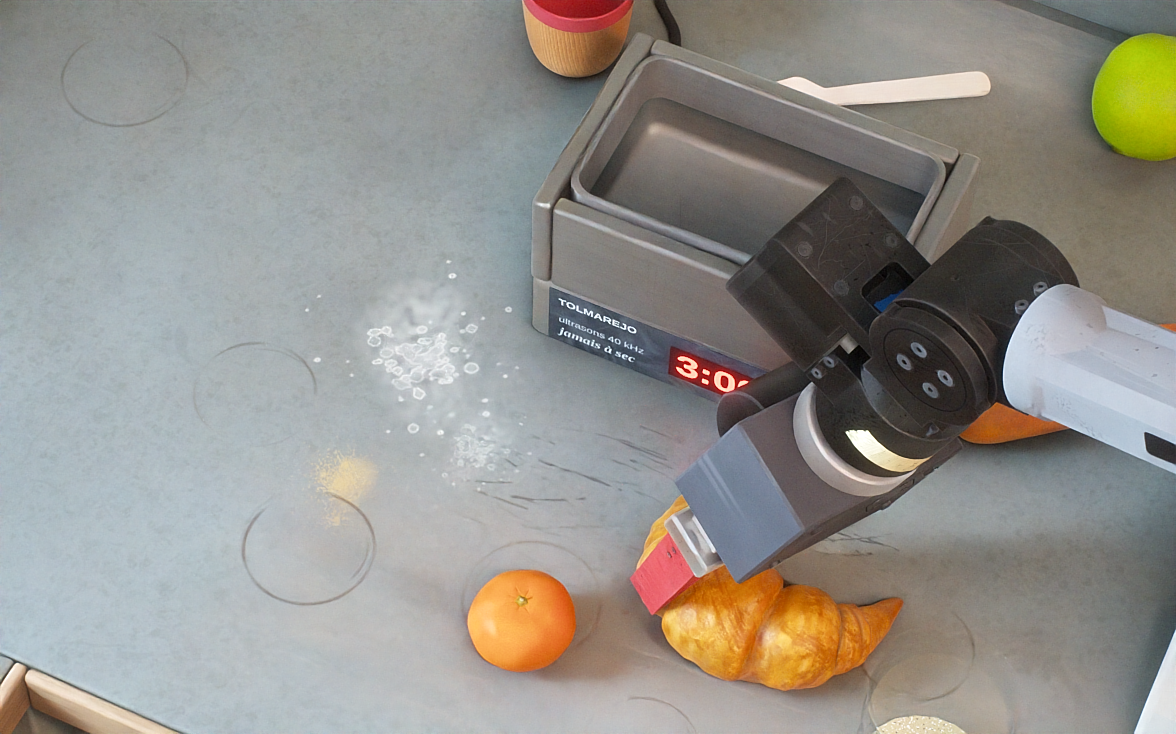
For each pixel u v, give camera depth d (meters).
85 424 1.580
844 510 1.342
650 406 1.598
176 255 1.644
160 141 1.688
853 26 1.752
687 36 1.744
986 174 1.693
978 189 1.687
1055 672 1.514
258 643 1.510
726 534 1.378
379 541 1.545
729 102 1.572
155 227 1.654
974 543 1.556
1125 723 1.499
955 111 1.718
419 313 1.627
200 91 1.710
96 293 1.628
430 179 1.679
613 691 1.500
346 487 1.563
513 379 1.605
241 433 1.580
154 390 1.594
